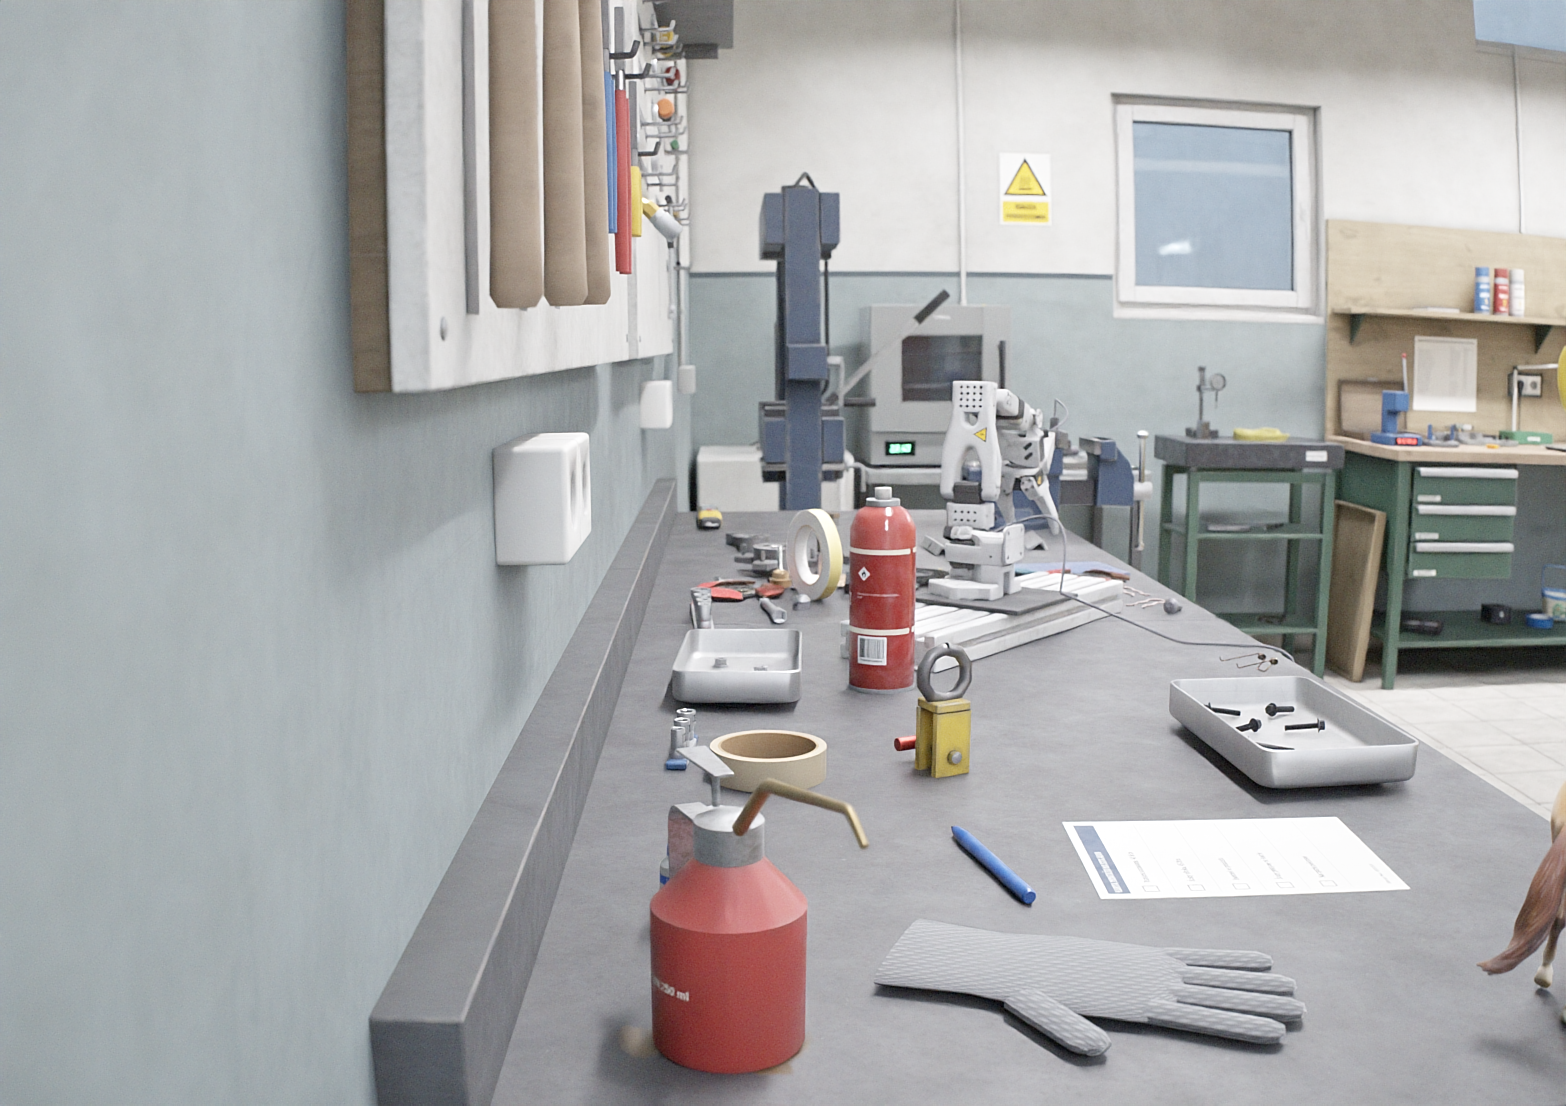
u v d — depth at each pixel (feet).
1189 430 17.141
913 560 4.553
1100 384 17.830
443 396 2.466
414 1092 1.909
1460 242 17.083
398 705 2.119
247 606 1.446
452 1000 1.946
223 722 1.369
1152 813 3.339
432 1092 1.907
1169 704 4.101
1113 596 5.850
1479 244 17.068
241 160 1.401
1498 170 16.972
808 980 2.510
